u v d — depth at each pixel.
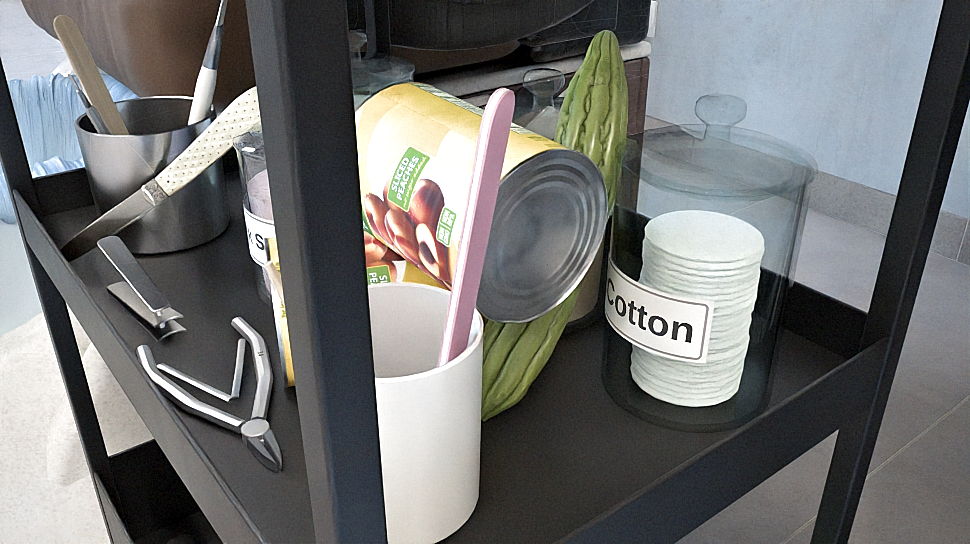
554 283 0.354
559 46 1.082
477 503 0.352
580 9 0.949
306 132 0.170
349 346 0.198
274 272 0.298
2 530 0.832
